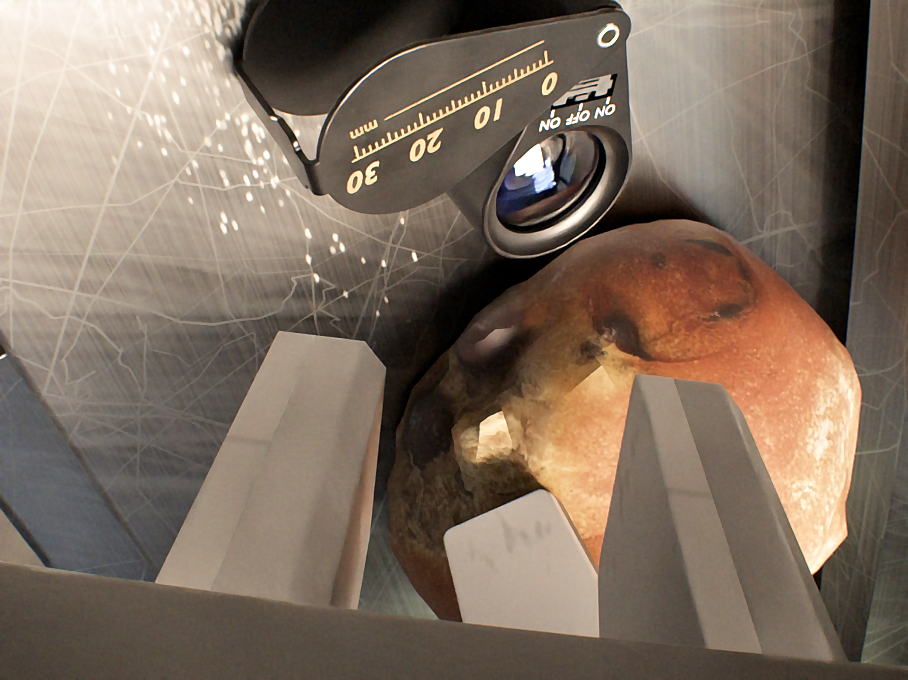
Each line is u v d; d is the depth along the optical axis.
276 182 0.225
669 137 0.264
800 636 0.076
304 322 0.250
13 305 0.216
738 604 0.079
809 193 0.298
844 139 0.291
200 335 0.240
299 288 0.244
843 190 0.304
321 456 0.092
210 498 0.084
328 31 0.207
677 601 0.084
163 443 0.253
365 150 0.192
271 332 0.248
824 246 0.315
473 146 0.203
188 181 0.216
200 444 0.258
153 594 0.053
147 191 0.214
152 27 0.195
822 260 0.318
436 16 0.215
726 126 0.270
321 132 0.186
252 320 0.244
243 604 0.053
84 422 0.240
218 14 0.199
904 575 0.372
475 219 0.221
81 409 0.238
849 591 0.397
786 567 0.084
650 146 0.263
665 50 0.248
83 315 0.224
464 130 0.199
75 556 0.342
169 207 0.218
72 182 0.206
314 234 0.237
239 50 0.205
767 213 0.296
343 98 0.183
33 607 0.051
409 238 0.249
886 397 0.318
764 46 0.259
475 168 0.206
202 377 0.247
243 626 0.052
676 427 0.105
